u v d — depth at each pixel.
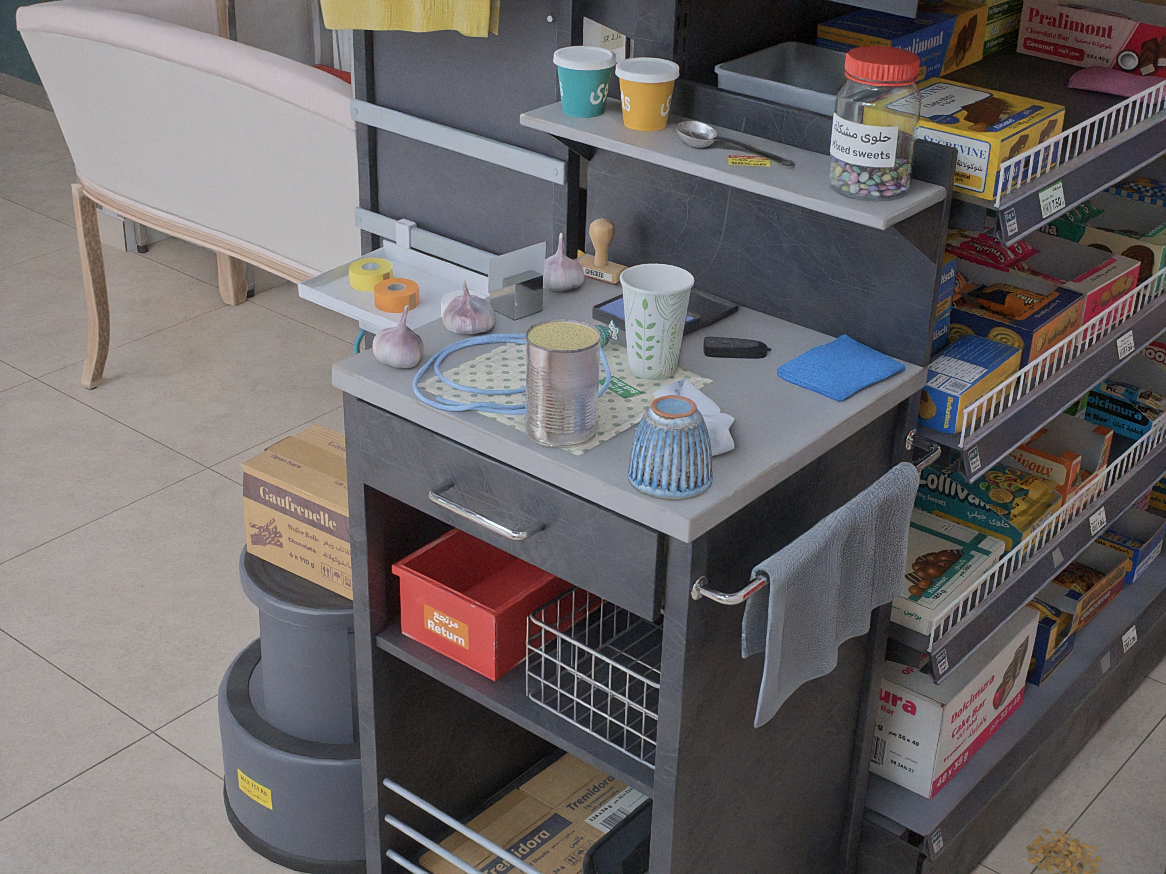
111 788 2.501
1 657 2.783
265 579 2.246
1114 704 2.693
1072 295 2.139
